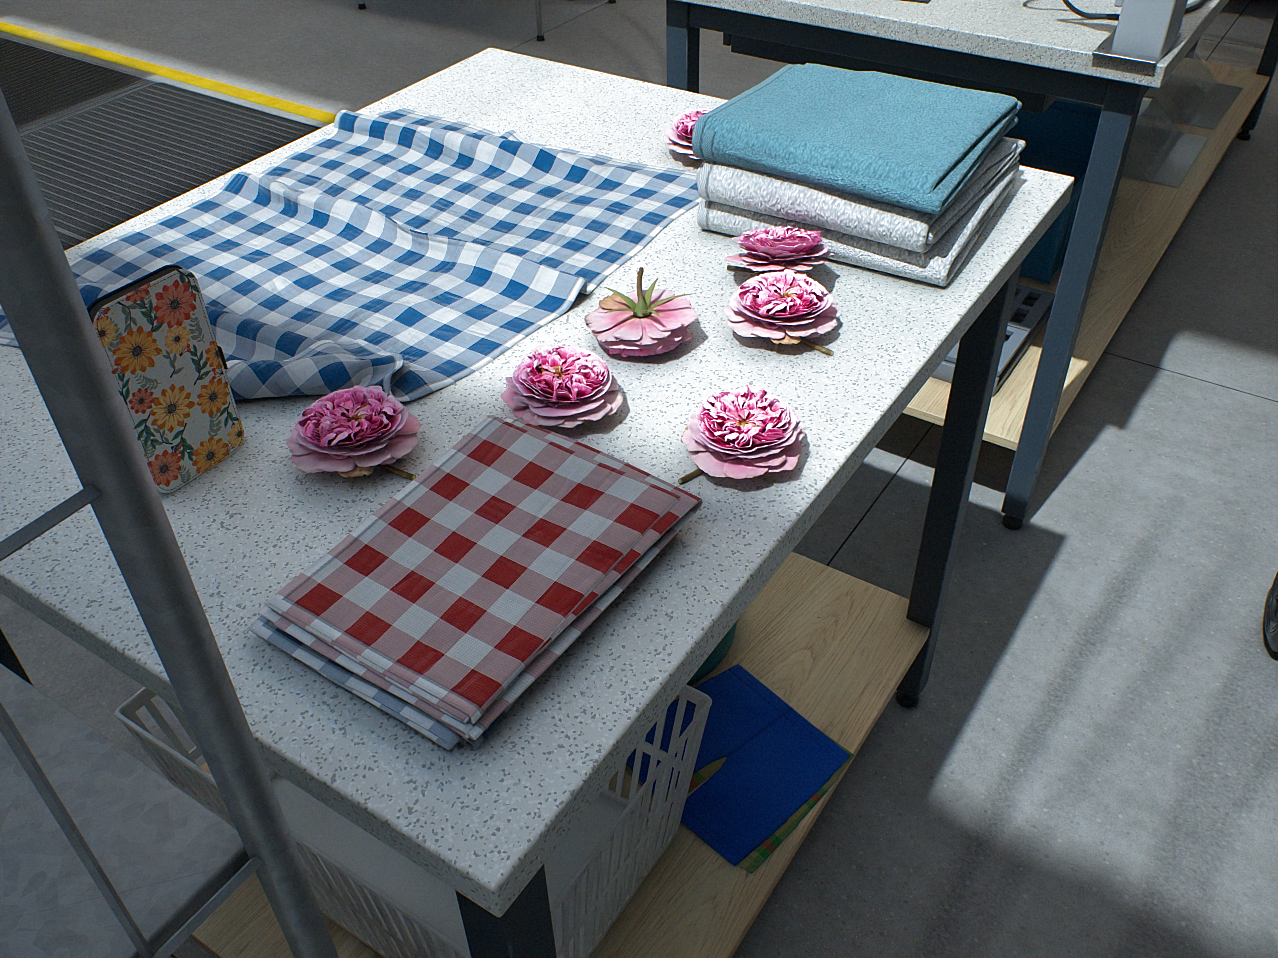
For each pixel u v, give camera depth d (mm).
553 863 1396
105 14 4651
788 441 852
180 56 4245
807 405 946
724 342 1022
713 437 859
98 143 3639
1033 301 2327
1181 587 2014
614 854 1193
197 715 421
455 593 743
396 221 1216
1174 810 1666
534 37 4316
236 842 503
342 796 665
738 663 1642
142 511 359
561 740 688
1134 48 1535
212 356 859
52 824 512
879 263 1092
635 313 1004
